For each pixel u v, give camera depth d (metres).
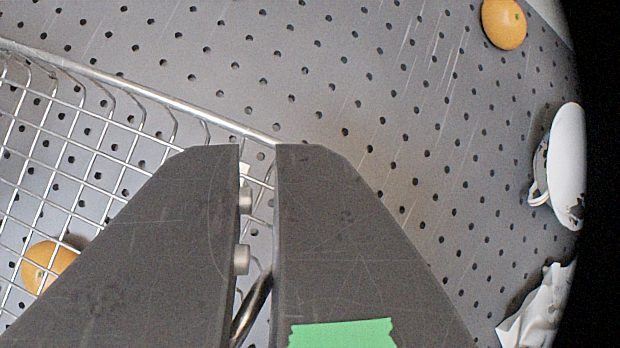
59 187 0.376
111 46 0.369
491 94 0.268
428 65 0.290
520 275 0.247
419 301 0.051
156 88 0.357
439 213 0.283
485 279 0.262
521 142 0.255
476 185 0.272
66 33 0.381
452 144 0.282
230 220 0.076
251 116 0.335
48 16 0.387
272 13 0.333
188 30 0.352
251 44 0.337
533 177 0.248
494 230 0.262
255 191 0.332
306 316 0.056
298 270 0.063
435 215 0.284
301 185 0.079
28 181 0.384
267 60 0.333
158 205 0.085
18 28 0.394
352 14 0.313
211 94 0.345
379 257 0.060
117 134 0.365
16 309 0.382
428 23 0.290
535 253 0.243
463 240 0.273
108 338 0.062
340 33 0.316
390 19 0.302
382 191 0.301
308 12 0.324
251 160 0.334
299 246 0.067
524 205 0.251
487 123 0.269
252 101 0.336
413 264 0.057
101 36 0.372
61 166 0.376
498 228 0.261
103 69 0.370
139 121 0.360
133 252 0.076
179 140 0.350
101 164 0.367
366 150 0.307
